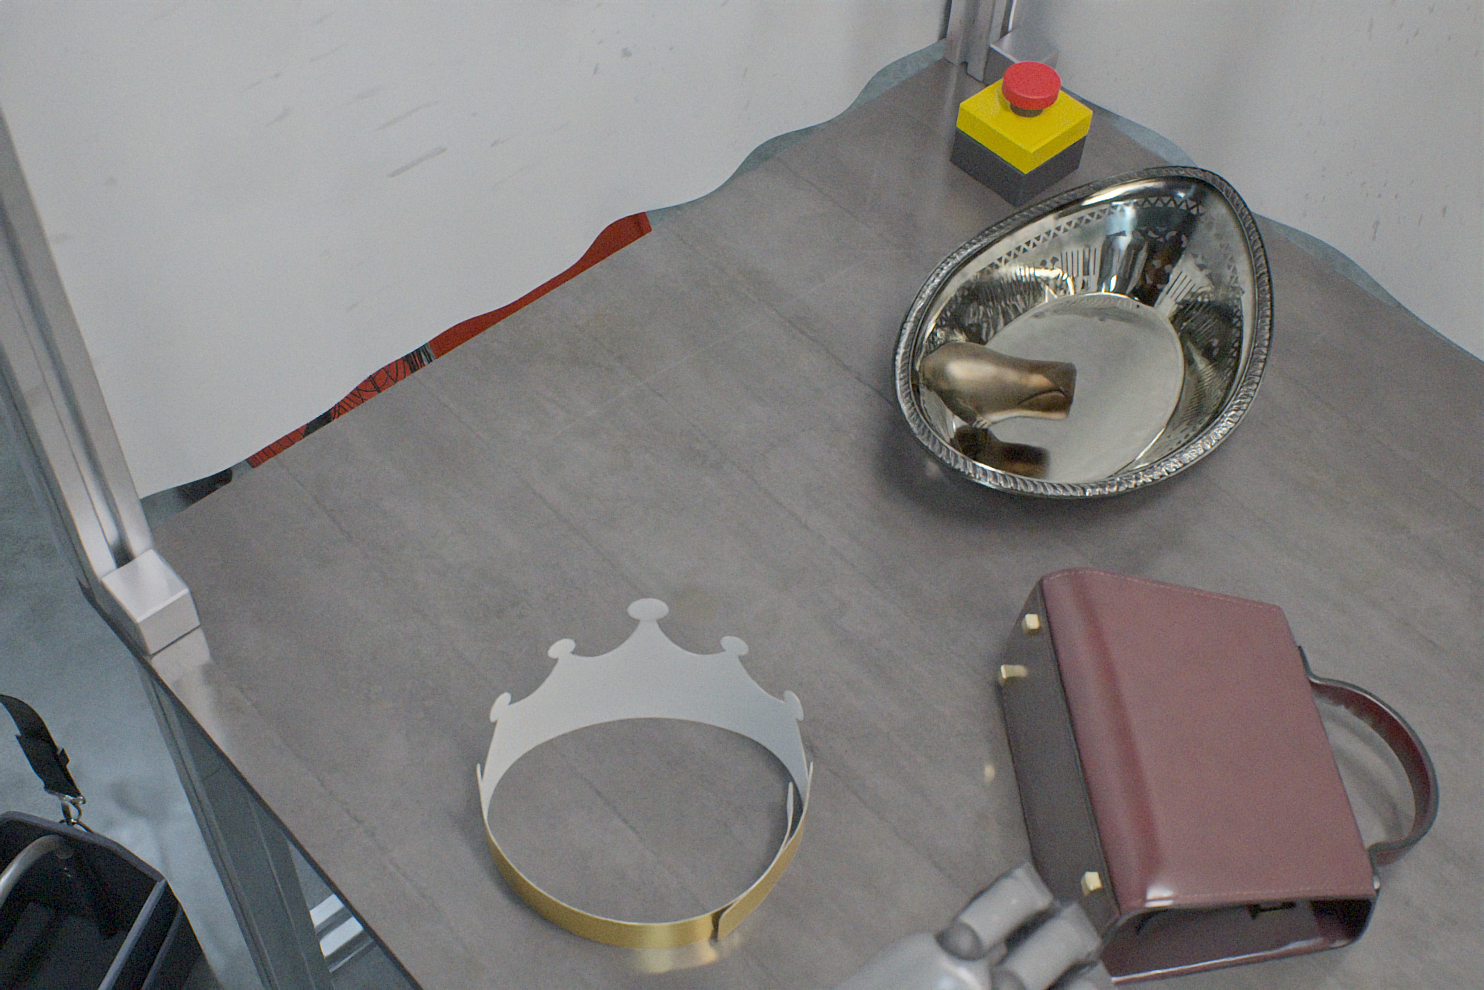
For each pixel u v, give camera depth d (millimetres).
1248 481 1153
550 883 968
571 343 1211
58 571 2010
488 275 1201
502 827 988
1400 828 1002
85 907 1681
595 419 1170
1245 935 946
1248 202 1306
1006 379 1119
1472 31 1110
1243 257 1193
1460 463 1166
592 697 1007
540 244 1216
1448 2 1116
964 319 1201
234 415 1110
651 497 1132
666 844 984
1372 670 1066
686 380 1193
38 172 913
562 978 936
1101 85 1363
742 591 1089
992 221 1295
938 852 986
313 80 998
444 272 1177
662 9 1158
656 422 1170
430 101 1068
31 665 1934
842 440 1165
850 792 1007
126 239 969
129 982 1590
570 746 1020
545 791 1002
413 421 1165
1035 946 681
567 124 1161
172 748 1223
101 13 867
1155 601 985
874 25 1346
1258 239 1196
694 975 938
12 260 869
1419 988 944
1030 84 1267
